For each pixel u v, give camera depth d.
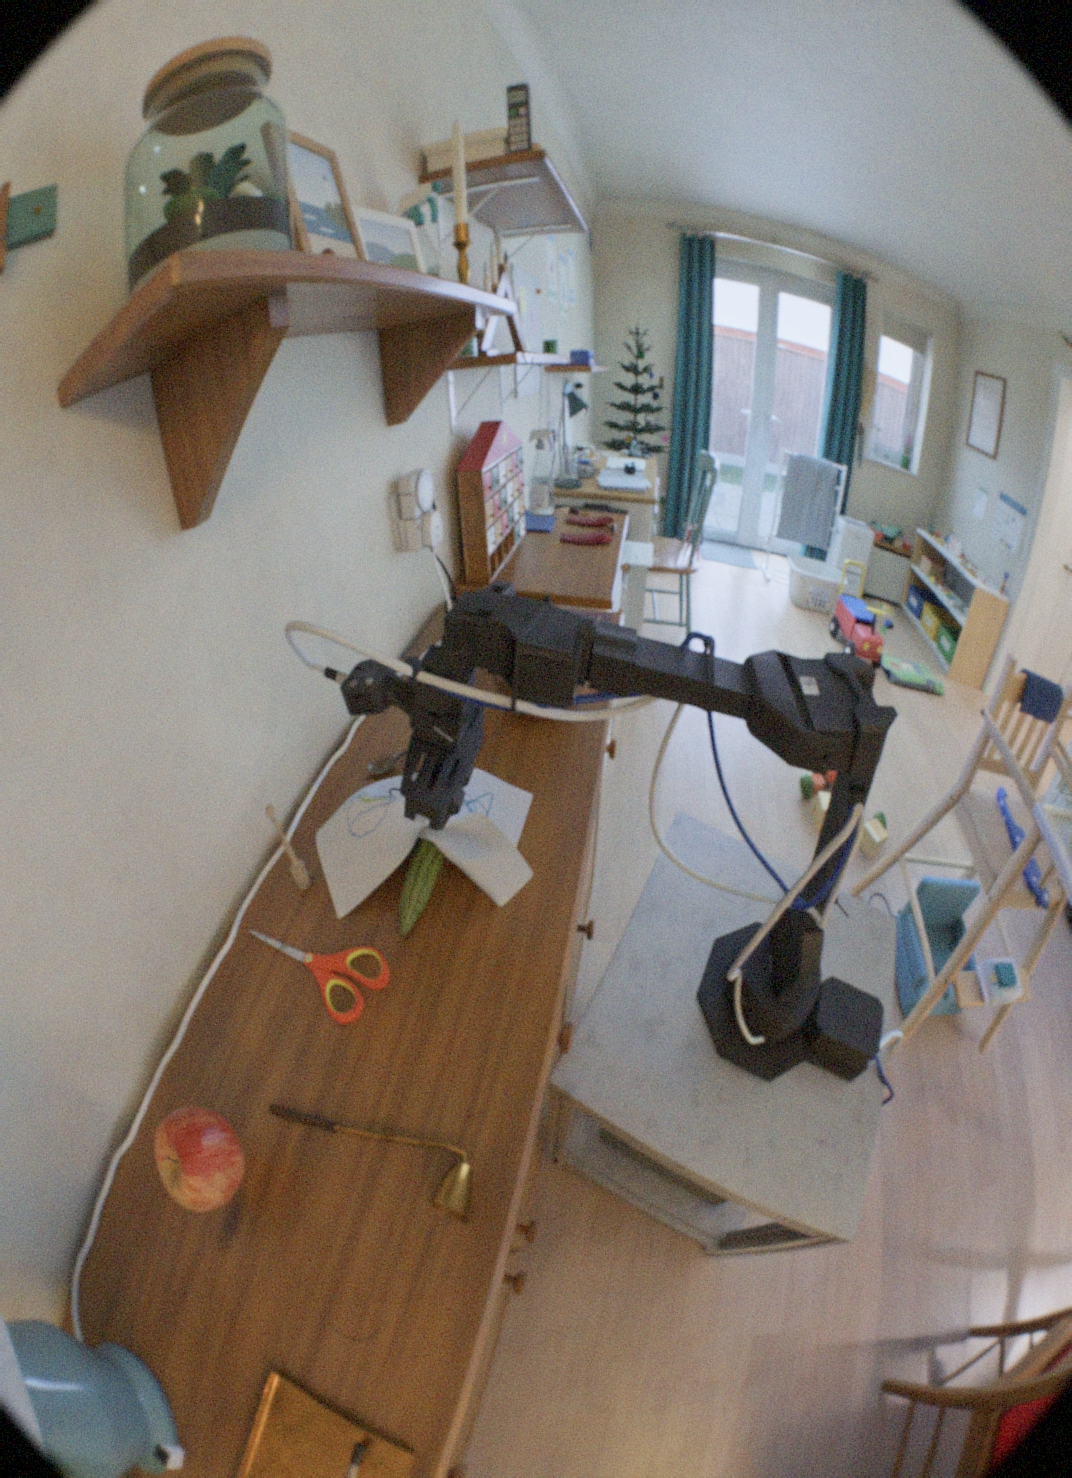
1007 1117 0.630
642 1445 0.410
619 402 3.186
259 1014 0.393
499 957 0.445
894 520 2.868
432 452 0.874
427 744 0.416
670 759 1.833
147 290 0.132
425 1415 0.164
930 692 2.121
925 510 2.689
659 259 2.456
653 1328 0.614
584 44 0.666
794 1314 0.553
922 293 1.740
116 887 0.317
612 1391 0.519
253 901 0.488
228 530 0.422
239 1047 0.366
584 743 0.659
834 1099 0.449
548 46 0.689
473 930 0.467
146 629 0.336
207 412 0.280
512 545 1.217
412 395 0.655
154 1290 0.175
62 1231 0.154
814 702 0.305
